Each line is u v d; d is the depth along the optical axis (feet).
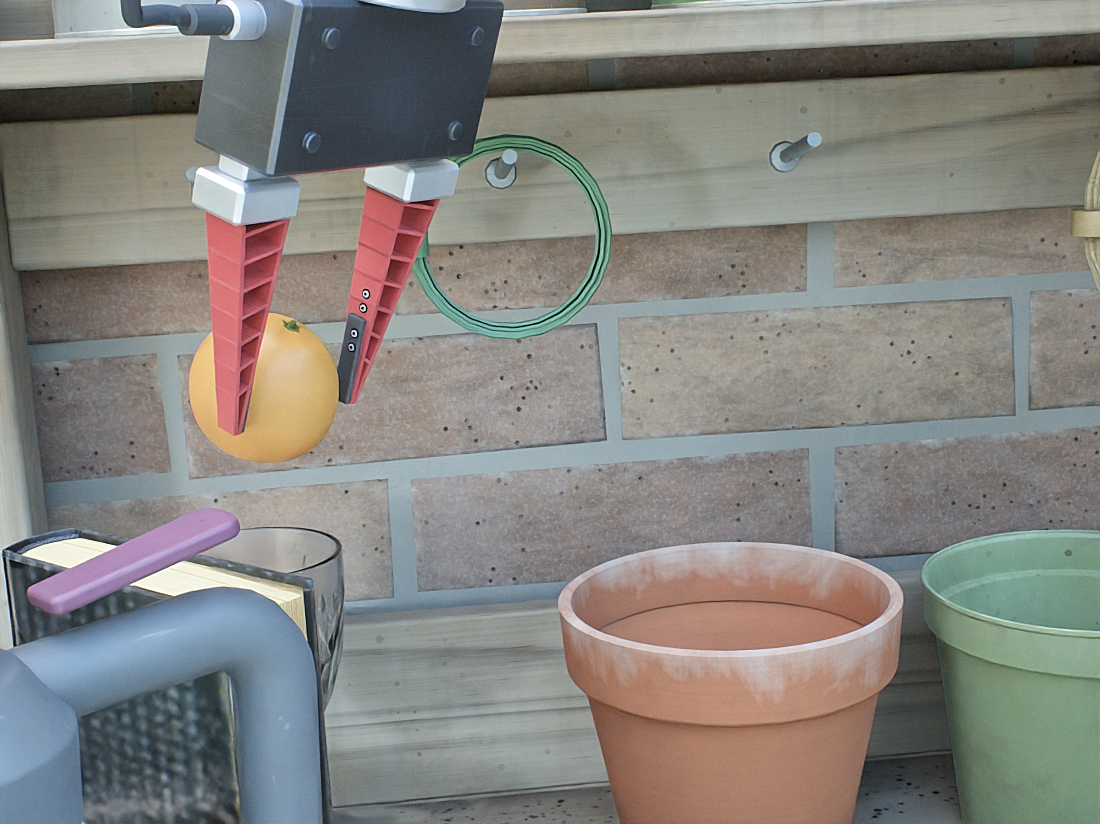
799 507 2.973
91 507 2.833
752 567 2.719
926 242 2.896
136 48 2.110
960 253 2.906
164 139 2.593
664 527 2.953
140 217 2.614
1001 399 2.969
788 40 2.198
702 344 2.884
